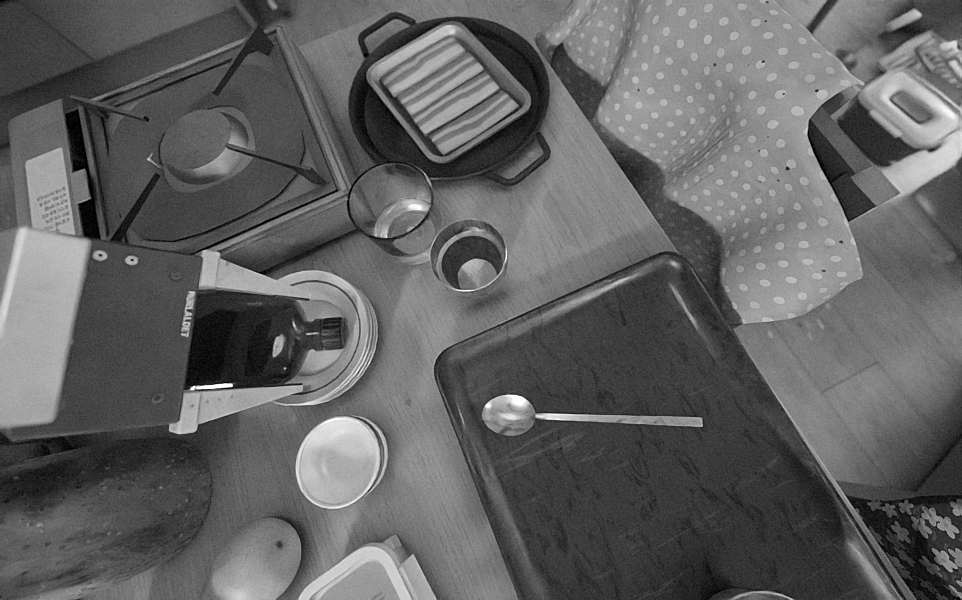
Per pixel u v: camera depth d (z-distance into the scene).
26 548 0.260
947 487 0.927
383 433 0.411
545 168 0.495
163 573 0.383
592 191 0.481
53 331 0.192
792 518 0.362
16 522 0.259
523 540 0.367
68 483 0.295
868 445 1.029
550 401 0.405
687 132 0.466
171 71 0.479
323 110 0.482
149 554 0.341
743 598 0.337
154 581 0.382
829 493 0.355
